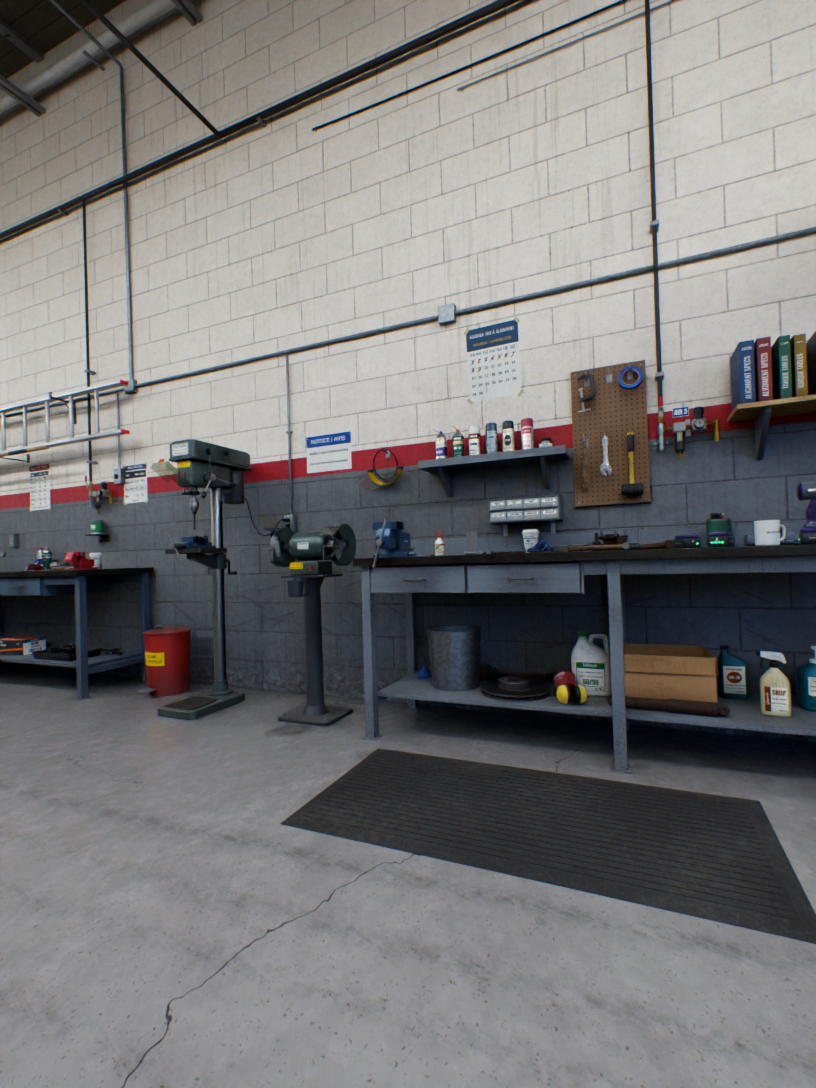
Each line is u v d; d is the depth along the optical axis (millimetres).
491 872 1488
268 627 3664
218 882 1481
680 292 2623
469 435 2939
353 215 3389
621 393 2712
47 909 1389
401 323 3228
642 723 2691
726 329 2542
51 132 4634
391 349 3277
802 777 2044
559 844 1598
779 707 2082
